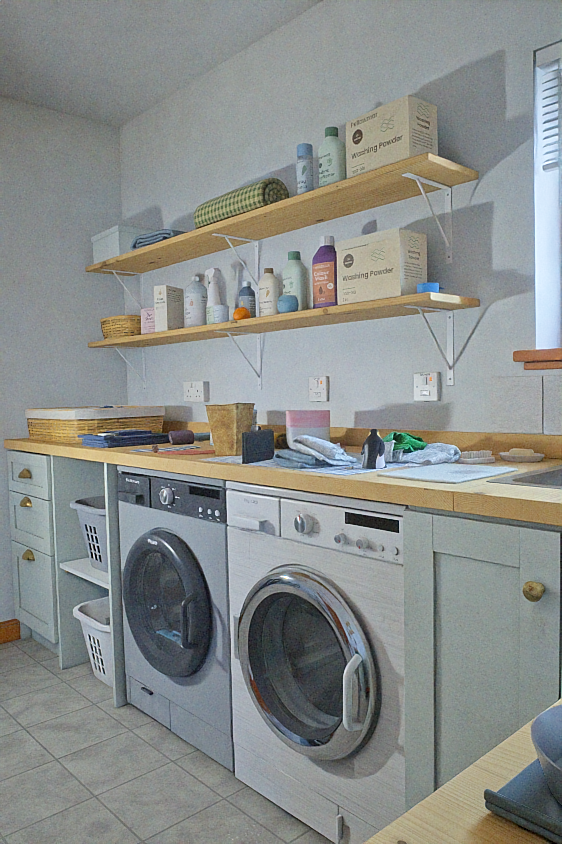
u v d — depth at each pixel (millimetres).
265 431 1748
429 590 1256
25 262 2937
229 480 1780
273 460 1644
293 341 2390
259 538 1689
